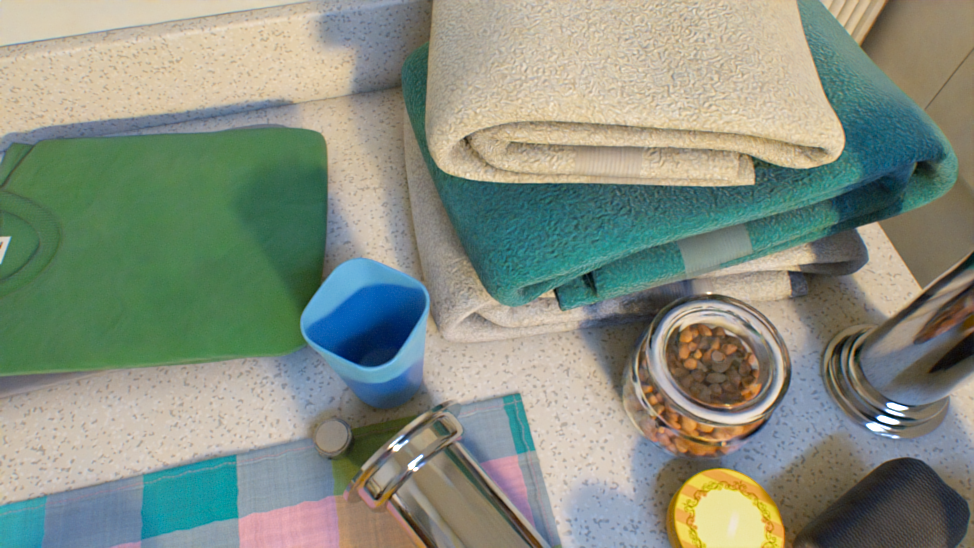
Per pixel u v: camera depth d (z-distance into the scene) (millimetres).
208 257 468
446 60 361
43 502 409
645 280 392
